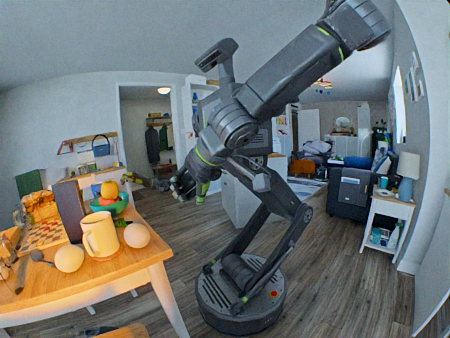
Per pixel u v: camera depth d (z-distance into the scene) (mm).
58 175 1755
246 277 745
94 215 379
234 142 244
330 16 113
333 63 162
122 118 3499
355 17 101
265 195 740
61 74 1400
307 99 4725
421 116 625
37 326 526
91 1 538
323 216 1933
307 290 958
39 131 1451
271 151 571
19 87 1038
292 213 761
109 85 1951
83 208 398
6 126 1059
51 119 1533
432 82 350
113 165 2094
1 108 918
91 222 372
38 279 235
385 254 1023
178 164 3020
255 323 640
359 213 1525
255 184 269
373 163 2118
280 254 732
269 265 715
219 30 1393
